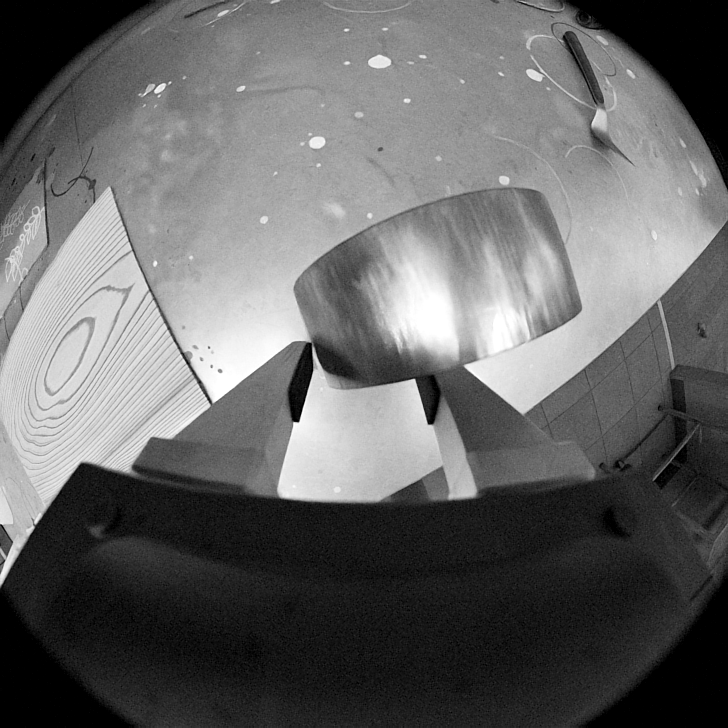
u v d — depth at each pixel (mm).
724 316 977
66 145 138
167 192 152
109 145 142
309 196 154
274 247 159
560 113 135
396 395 171
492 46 125
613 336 163
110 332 164
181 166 149
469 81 135
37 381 172
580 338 164
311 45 131
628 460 1136
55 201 148
